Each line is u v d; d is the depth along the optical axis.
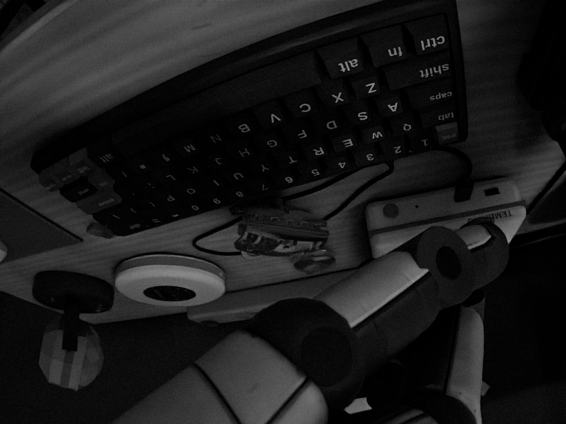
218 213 0.362
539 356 0.438
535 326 0.457
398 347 0.093
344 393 0.080
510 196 0.315
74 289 0.459
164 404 0.068
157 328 0.671
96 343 0.470
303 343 0.079
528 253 0.501
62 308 0.528
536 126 0.269
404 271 0.100
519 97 0.240
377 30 0.180
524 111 0.254
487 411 0.436
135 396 0.628
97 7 0.163
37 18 0.163
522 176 0.338
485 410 0.438
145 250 0.422
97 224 0.358
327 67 0.190
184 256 0.432
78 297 0.482
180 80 0.209
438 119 0.222
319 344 0.080
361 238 0.436
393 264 0.102
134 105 0.218
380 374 0.185
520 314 0.473
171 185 0.276
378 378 0.181
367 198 0.358
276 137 0.234
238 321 0.623
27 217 0.330
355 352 0.082
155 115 0.220
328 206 0.366
